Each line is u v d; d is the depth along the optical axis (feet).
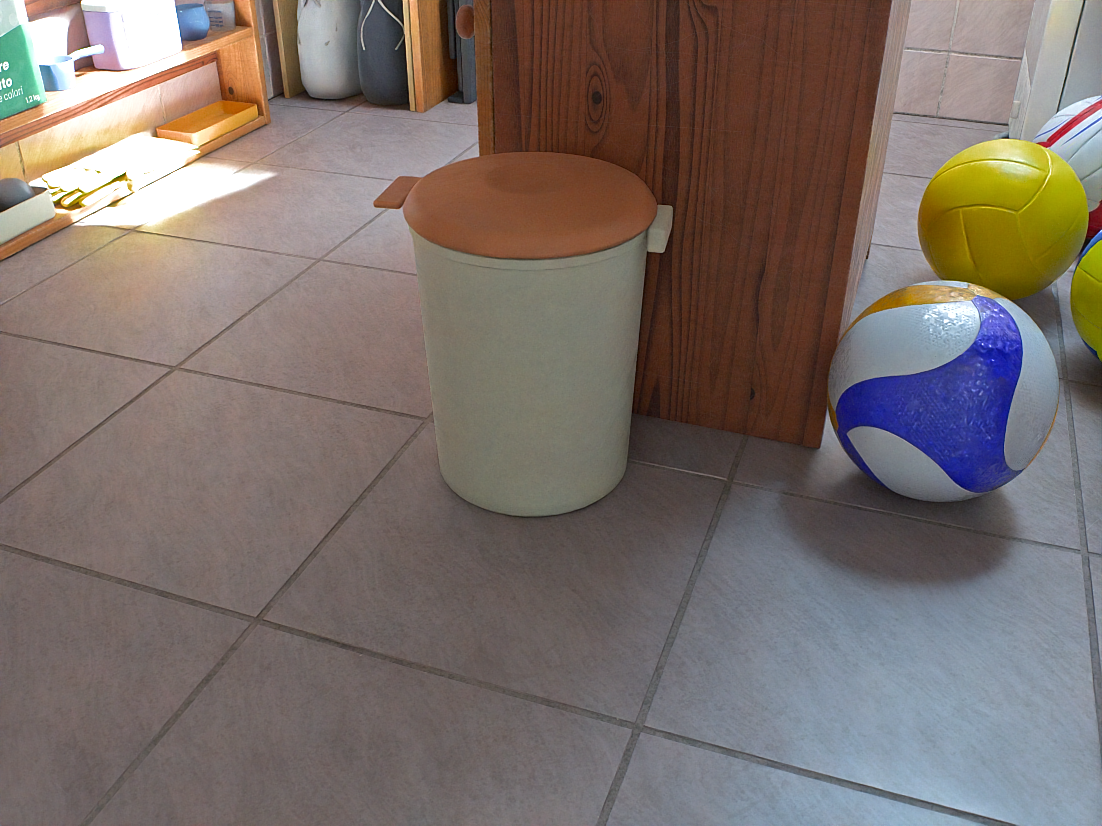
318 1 6.873
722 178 3.207
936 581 3.005
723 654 2.763
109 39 5.391
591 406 3.074
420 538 3.172
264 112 6.666
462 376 3.028
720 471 3.469
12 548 3.129
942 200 4.303
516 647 2.785
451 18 6.864
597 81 3.186
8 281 4.726
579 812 2.347
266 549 3.126
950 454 2.960
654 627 2.849
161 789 2.392
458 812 2.346
